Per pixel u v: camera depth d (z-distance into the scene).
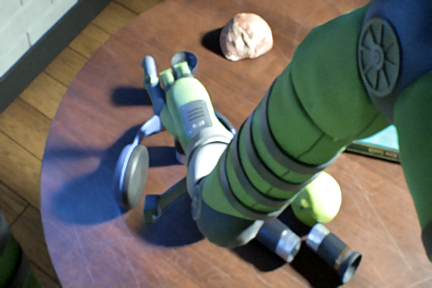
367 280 0.995
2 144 2.116
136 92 1.197
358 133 0.555
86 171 1.109
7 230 0.605
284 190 0.673
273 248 1.000
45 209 1.071
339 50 0.523
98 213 1.066
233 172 0.706
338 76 0.525
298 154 0.626
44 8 2.189
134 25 1.287
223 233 0.787
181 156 1.102
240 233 0.788
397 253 1.018
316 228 1.001
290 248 0.987
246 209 0.719
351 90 0.513
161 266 1.014
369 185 1.085
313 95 0.559
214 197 0.756
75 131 1.153
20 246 0.629
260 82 1.205
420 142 0.442
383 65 0.462
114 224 1.054
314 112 0.567
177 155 1.110
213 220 0.784
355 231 1.040
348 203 1.068
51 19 2.237
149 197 0.866
